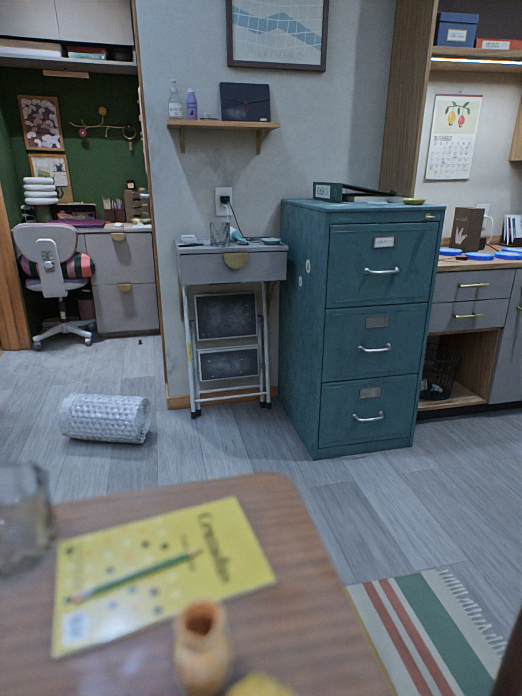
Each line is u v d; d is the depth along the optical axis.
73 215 3.357
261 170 2.047
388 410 1.931
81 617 0.428
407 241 1.680
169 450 2.002
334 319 1.722
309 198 2.141
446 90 2.117
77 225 3.023
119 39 2.845
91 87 3.173
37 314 3.441
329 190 1.885
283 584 0.468
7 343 3.091
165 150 1.929
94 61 2.872
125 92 3.228
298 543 0.519
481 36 2.064
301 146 2.052
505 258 2.037
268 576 0.470
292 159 2.062
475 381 2.303
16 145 3.189
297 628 0.424
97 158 3.327
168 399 2.316
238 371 2.261
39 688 0.378
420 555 1.464
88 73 3.142
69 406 2.002
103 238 3.075
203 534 0.523
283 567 0.488
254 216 2.110
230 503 0.572
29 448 2.018
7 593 0.460
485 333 2.205
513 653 0.605
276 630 0.422
